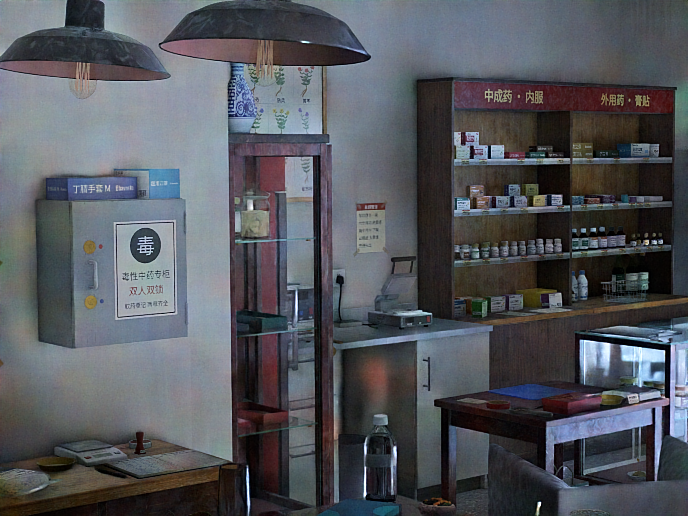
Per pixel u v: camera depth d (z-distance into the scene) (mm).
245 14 2287
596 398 5118
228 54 2599
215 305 4193
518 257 7488
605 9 8251
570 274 7772
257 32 2259
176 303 3841
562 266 7804
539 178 7907
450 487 5364
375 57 7111
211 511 3704
